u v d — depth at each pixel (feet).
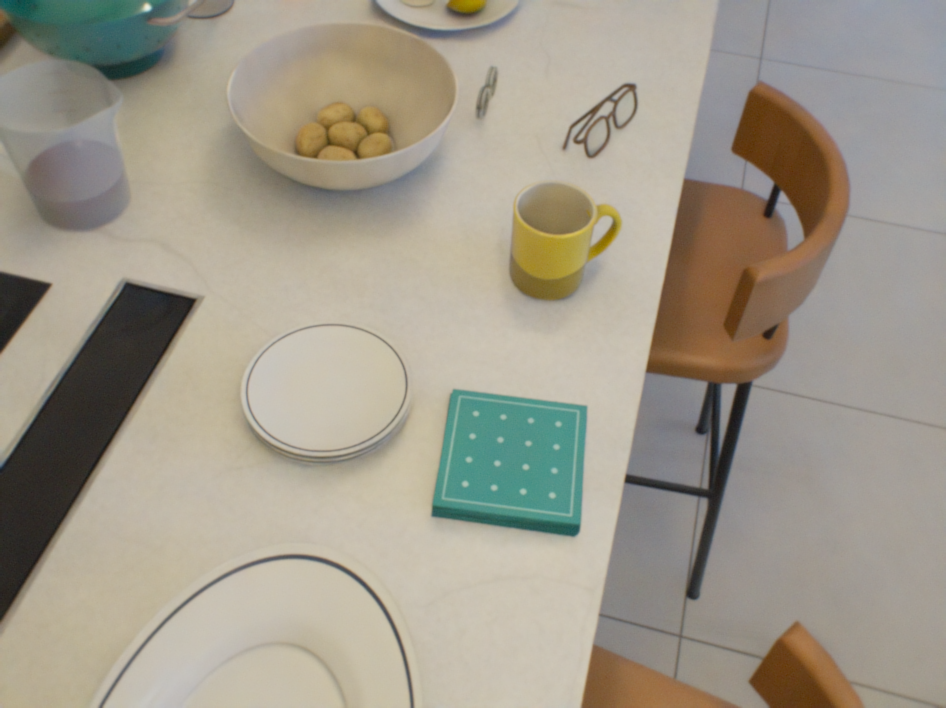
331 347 3.112
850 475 6.537
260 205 3.604
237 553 2.729
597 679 3.433
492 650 2.580
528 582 2.704
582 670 2.556
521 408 2.984
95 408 3.015
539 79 4.139
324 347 3.111
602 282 3.421
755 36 9.685
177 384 3.084
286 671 2.507
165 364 3.132
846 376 7.060
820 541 6.221
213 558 2.718
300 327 3.130
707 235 4.841
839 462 6.598
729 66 9.363
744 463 6.566
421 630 2.608
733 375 4.374
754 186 8.307
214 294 3.325
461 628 2.615
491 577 2.710
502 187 3.711
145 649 2.471
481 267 3.447
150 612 2.615
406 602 2.655
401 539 2.773
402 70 3.854
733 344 4.408
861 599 5.985
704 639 5.788
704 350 4.381
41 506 2.800
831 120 8.896
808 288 4.179
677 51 4.296
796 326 7.342
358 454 2.888
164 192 3.629
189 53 4.165
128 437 2.955
